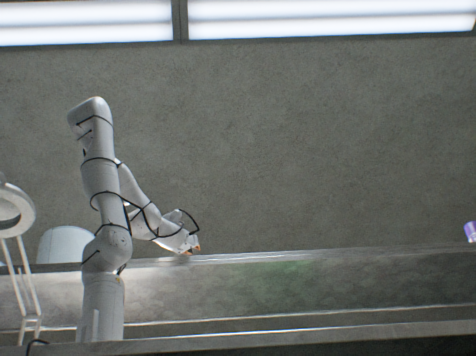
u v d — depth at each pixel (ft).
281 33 10.207
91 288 5.111
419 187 13.048
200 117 11.389
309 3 9.873
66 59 10.365
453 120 11.859
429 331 4.659
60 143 11.576
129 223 5.675
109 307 4.999
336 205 13.248
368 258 6.871
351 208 13.345
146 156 11.940
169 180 12.412
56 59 10.352
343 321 16.296
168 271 6.783
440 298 7.496
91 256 5.341
